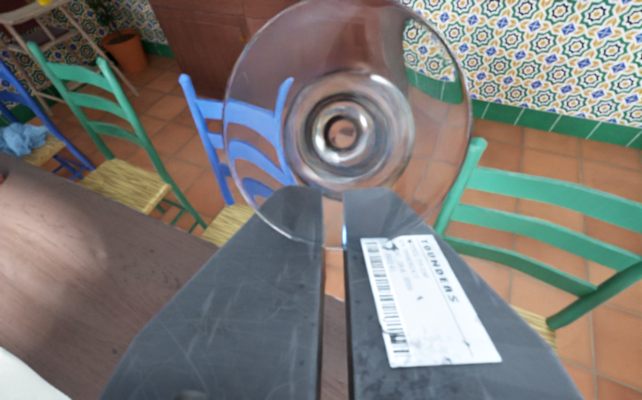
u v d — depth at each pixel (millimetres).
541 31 1482
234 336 52
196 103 796
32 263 657
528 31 1504
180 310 57
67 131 2237
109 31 2696
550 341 747
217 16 1722
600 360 1089
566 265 1315
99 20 2423
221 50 1902
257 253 70
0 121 2214
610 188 1546
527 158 1717
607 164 1644
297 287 61
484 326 52
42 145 1414
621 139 1693
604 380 1052
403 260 66
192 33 1899
